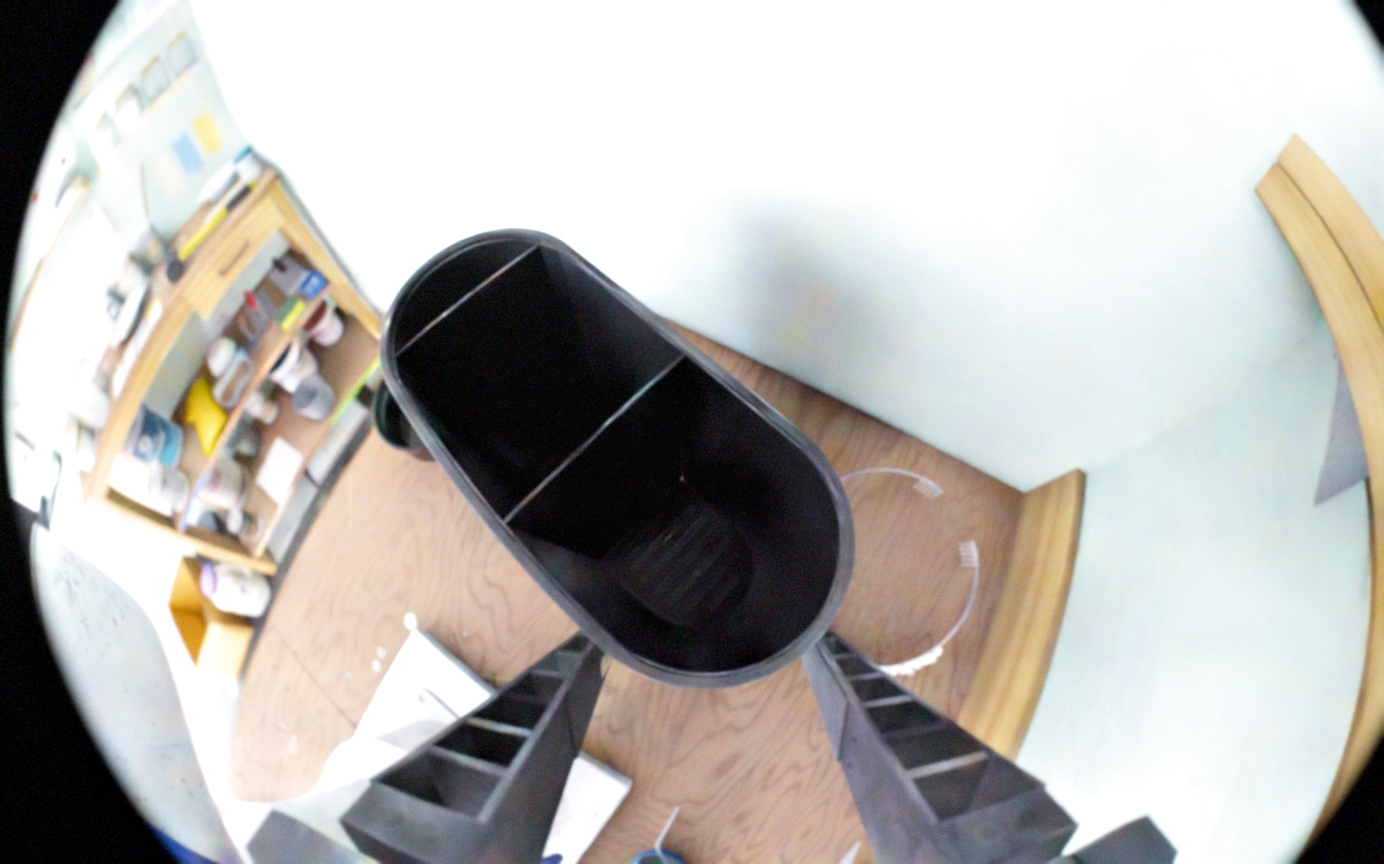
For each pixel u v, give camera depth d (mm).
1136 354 185
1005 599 286
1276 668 57
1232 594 105
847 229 229
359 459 295
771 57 164
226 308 773
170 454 540
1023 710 195
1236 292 119
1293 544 78
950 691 260
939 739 71
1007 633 259
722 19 156
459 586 265
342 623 231
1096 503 253
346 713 196
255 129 492
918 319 257
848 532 136
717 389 161
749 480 208
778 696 256
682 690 253
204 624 675
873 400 349
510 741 66
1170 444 197
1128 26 78
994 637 271
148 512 395
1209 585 123
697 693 253
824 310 292
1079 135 125
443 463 129
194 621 626
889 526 318
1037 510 305
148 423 454
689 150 230
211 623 577
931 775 57
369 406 1217
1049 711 186
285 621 216
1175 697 106
